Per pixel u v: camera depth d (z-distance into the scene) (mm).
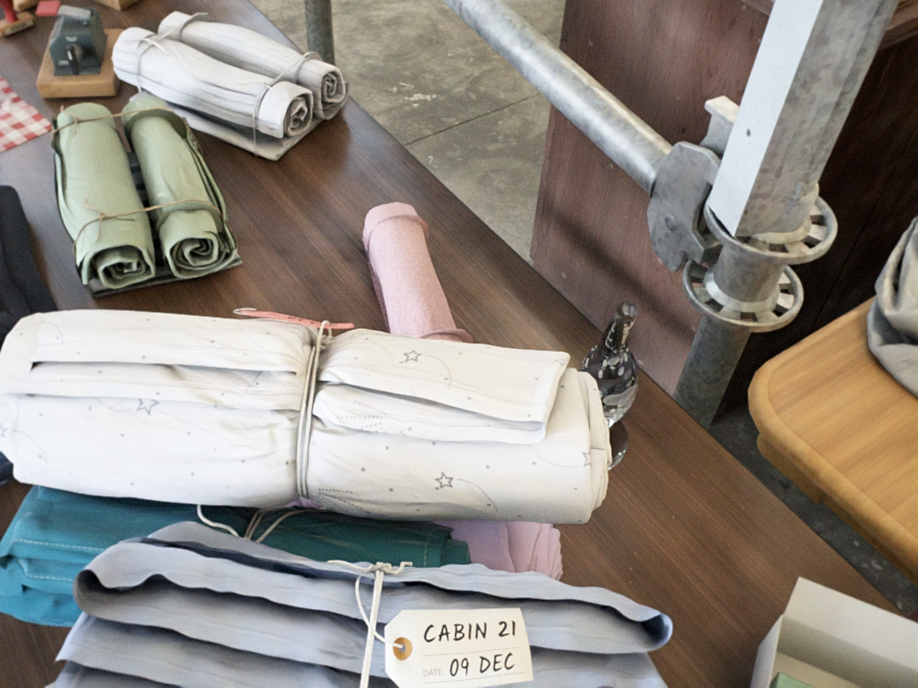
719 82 1350
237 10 1392
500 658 463
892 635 667
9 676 696
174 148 1025
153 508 622
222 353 575
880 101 1268
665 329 1711
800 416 858
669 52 1409
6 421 581
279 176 1122
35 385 573
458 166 2357
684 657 725
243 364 571
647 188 913
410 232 968
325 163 1143
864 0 620
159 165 1002
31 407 574
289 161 1143
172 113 1083
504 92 2601
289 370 570
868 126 1299
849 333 934
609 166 1648
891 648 669
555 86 1001
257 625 482
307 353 590
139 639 477
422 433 569
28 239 983
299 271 1008
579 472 578
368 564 541
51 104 1204
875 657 676
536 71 1024
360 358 587
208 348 577
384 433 573
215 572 505
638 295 1737
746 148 729
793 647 714
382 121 2481
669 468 848
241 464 573
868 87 1218
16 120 1173
